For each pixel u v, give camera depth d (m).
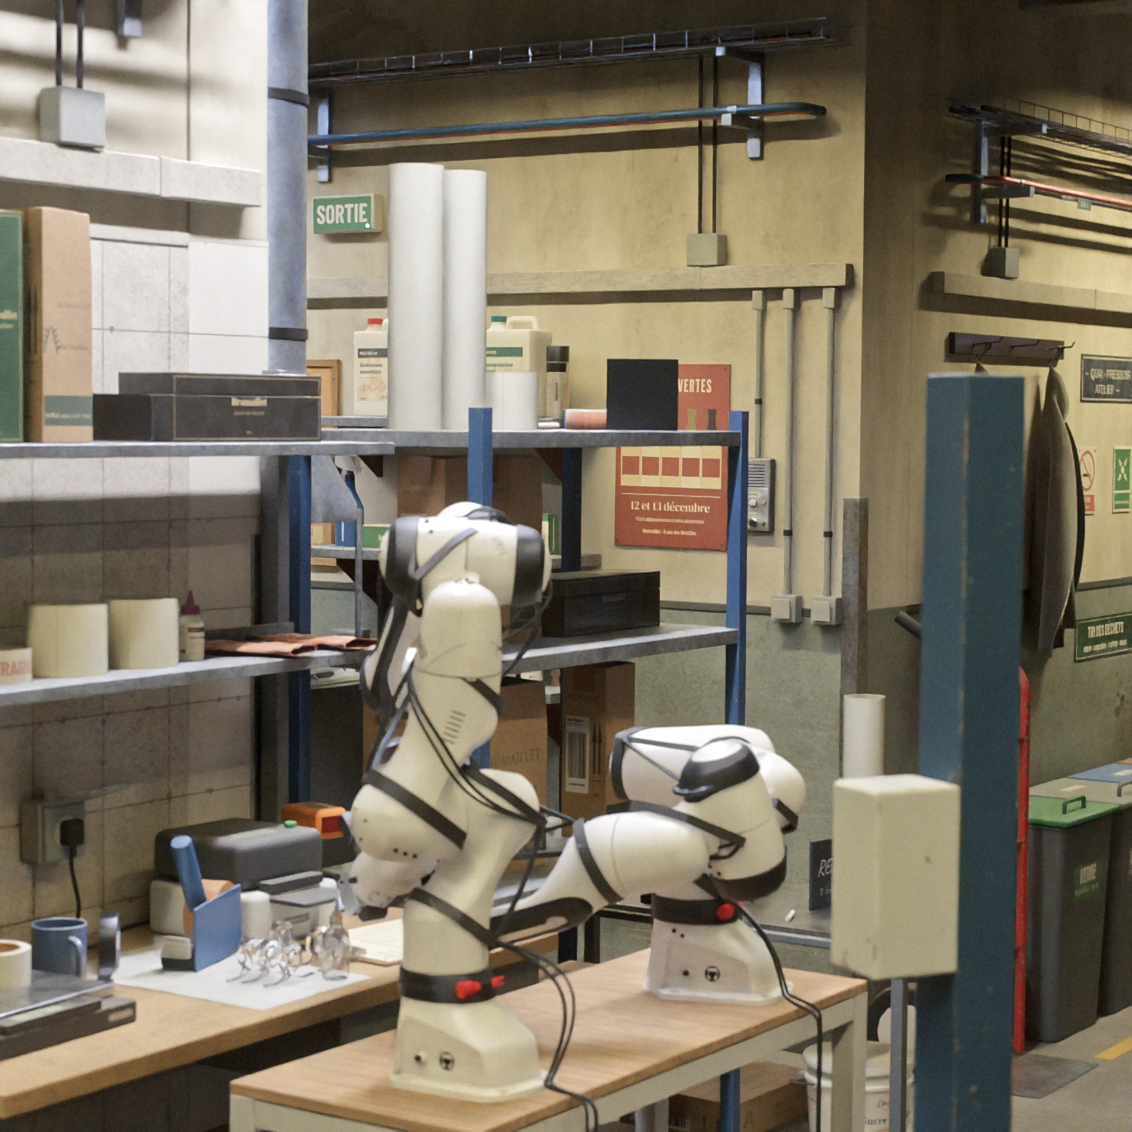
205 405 3.856
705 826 3.323
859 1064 3.776
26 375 3.593
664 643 4.615
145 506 4.070
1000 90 7.224
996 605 2.393
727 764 3.336
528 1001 3.631
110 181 3.918
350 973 3.712
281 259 4.770
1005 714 2.404
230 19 4.192
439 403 4.300
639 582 4.822
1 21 3.775
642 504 6.955
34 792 3.890
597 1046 3.375
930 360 6.913
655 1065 3.290
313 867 4.003
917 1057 2.457
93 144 3.872
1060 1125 6.094
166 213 4.089
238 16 4.209
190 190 4.070
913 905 2.364
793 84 6.647
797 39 6.419
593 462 7.050
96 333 3.962
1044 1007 6.901
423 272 4.262
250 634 4.207
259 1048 3.708
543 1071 3.210
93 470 3.968
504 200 7.181
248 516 4.280
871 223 6.587
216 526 4.214
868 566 6.652
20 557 3.846
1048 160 7.528
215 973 3.690
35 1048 3.242
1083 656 7.904
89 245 3.645
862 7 6.524
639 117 6.758
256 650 3.976
